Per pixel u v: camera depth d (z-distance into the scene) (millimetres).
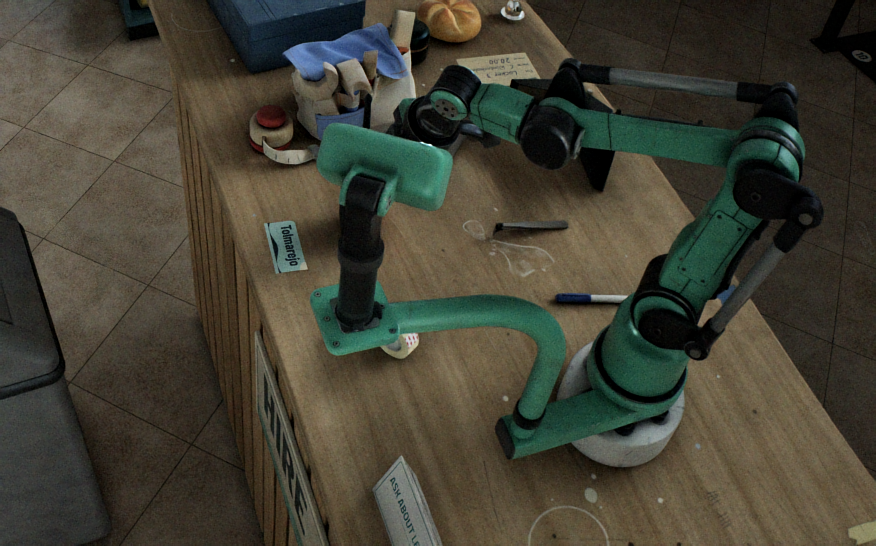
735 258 721
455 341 1067
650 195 1174
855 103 2503
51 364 1459
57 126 2821
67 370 2234
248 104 1384
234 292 1535
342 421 1019
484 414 998
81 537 1892
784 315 2040
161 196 2575
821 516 841
